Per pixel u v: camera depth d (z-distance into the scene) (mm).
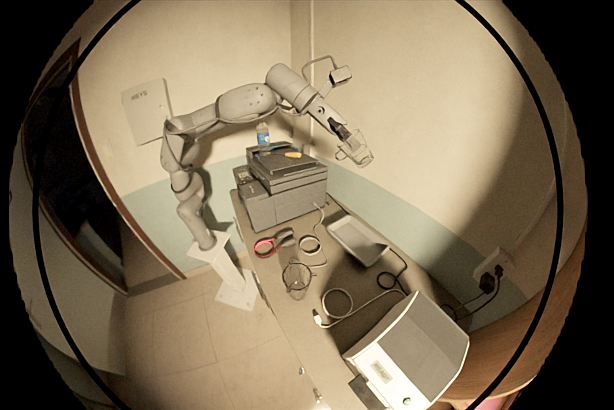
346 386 197
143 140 482
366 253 513
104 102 271
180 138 303
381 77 345
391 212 523
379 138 462
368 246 539
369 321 323
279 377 610
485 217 217
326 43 434
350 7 250
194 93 550
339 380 211
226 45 473
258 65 622
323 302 377
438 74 201
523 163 97
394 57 272
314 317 343
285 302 386
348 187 706
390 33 230
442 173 308
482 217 225
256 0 348
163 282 1078
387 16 195
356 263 486
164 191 726
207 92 584
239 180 663
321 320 341
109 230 1587
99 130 319
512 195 139
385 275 435
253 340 806
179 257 1014
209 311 944
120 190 539
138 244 1428
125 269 1083
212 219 1026
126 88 320
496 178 172
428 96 257
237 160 903
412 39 195
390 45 257
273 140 956
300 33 507
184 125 293
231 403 428
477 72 113
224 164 870
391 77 318
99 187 2440
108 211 2107
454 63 149
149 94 388
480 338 166
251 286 1152
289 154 646
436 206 352
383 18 209
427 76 229
